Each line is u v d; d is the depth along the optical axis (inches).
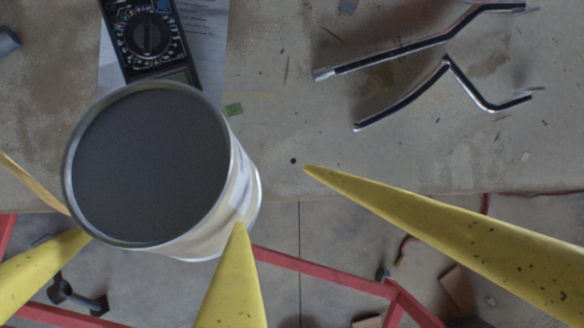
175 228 6.40
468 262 6.39
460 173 19.41
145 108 7.12
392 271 59.71
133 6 15.61
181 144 6.83
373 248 58.99
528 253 6.07
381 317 59.95
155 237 6.39
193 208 6.47
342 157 18.44
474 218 6.51
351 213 58.08
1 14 15.87
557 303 5.76
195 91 6.98
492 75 19.31
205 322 4.28
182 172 6.68
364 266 58.97
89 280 53.11
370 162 18.67
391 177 18.88
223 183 6.42
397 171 18.91
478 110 19.32
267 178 17.97
